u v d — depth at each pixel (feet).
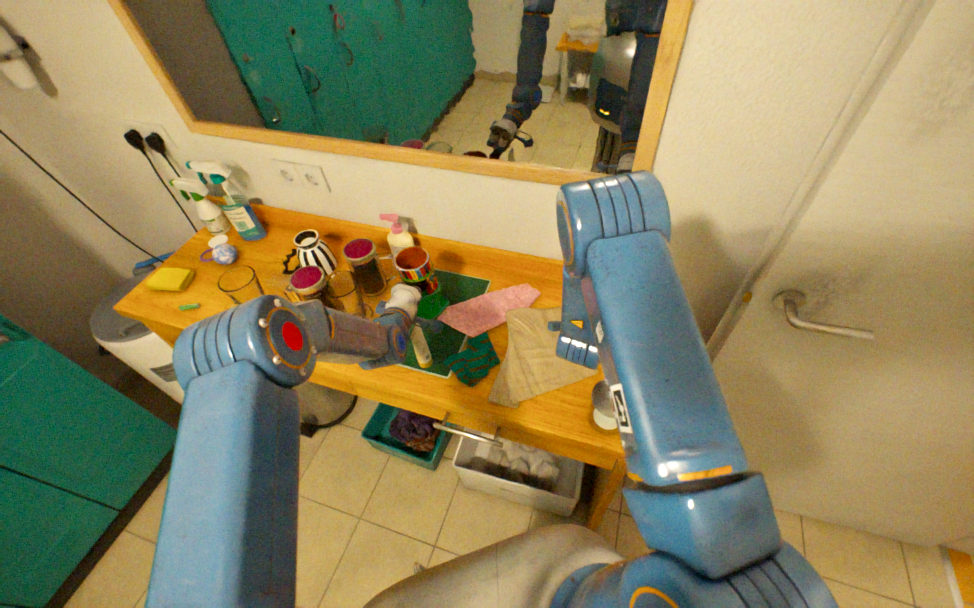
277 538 1.092
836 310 2.625
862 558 4.661
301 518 5.230
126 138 4.082
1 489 3.950
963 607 4.345
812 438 3.717
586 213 1.265
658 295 1.180
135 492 5.195
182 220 5.155
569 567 1.530
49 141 4.781
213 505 1.030
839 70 2.118
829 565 4.636
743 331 2.980
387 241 4.041
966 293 2.303
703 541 0.927
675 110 2.493
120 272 6.113
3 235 4.870
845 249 2.307
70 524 4.572
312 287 3.203
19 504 4.105
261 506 1.079
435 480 5.432
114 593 4.830
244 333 1.250
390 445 5.746
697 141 2.585
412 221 3.900
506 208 3.440
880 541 4.752
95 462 4.685
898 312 2.512
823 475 4.130
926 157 1.875
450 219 3.729
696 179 2.764
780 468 4.259
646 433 1.049
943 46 1.590
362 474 5.530
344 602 4.659
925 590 4.454
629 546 4.852
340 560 4.923
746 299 2.766
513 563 1.594
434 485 5.394
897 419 3.223
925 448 3.389
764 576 0.950
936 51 1.605
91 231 5.675
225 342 1.257
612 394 1.236
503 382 3.109
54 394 4.194
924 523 4.282
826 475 4.115
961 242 2.108
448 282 3.789
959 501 3.815
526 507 5.172
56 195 5.250
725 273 3.244
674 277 1.200
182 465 1.114
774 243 2.503
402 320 2.540
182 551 0.994
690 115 2.488
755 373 3.280
